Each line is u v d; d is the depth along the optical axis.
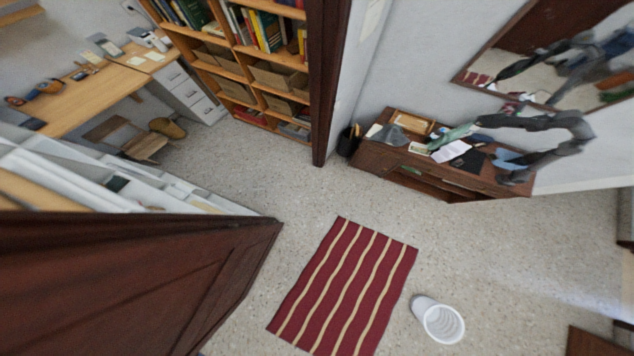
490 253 1.685
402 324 1.457
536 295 1.558
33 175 0.589
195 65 1.435
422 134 1.237
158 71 1.418
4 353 0.206
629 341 1.383
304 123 1.645
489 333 1.446
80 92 1.268
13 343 0.210
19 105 1.203
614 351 1.241
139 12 1.397
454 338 1.229
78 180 0.586
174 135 2.009
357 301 1.507
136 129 1.938
